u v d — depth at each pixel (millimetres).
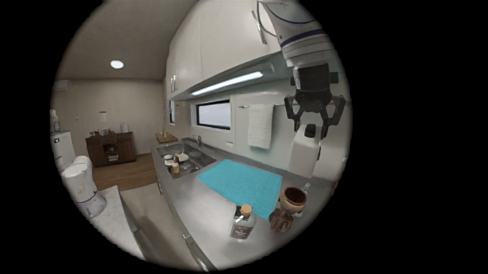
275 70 343
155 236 498
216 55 434
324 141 253
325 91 85
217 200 365
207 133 1106
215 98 956
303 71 100
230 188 435
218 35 398
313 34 52
